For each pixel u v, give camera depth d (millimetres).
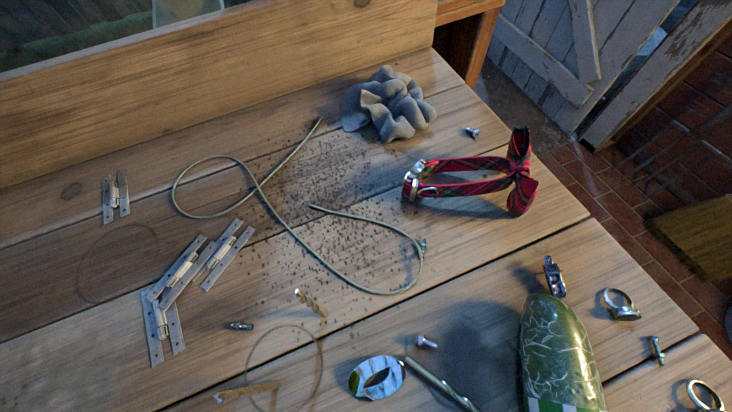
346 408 240
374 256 304
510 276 282
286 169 374
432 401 237
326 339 268
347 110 417
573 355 203
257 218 341
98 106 359
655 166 1284
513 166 291
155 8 1395
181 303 296
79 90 337
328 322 275
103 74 334
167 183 379
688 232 1061
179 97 388
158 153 409
